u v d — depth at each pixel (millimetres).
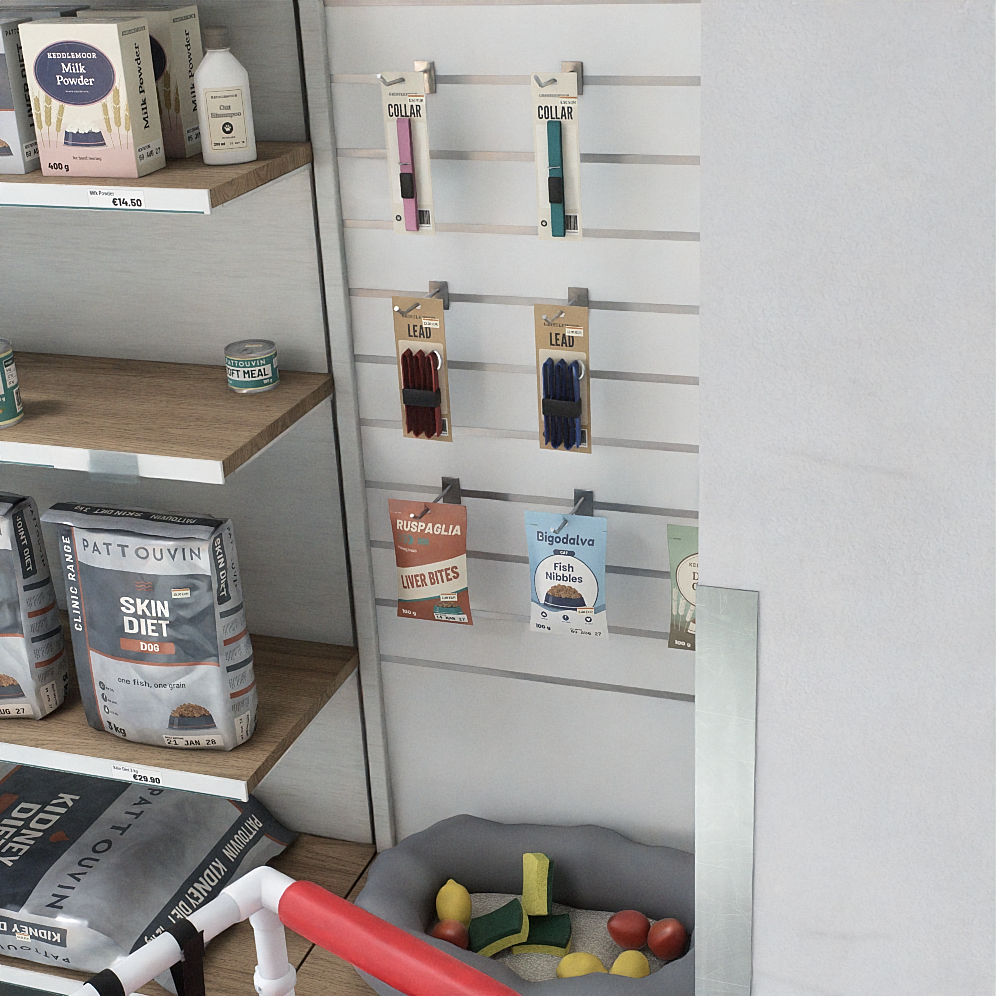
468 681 2476
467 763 2539
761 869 1122
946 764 1042
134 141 2005
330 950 1638
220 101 2041
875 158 906
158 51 2084
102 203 1993
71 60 1984
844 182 917
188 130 2129
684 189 2060
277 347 2353
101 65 1974
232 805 2641
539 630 2283
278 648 2527
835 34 887
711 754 1096
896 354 946
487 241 2178
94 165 2032
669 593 2299
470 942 2327
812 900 1118
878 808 1071
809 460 990
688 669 2338
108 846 2496
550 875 2357
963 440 954
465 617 2308
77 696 2415
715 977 1170
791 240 940
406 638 2482
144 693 2215
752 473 1006
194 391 2290
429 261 2218
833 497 995
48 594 2306
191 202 1951
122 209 1987
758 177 932
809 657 1044
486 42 2069
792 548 1017
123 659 2207
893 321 939
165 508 2537
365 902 2303
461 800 2572
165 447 2086
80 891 2401
